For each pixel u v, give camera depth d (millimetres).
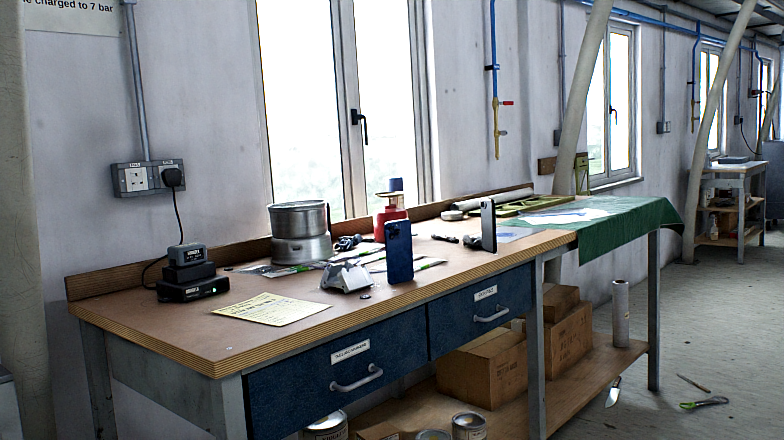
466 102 2669
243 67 1798
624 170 4251
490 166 2842
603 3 2670
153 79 1592
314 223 1638
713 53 5805
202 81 1699
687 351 3070
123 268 1461
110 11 1498
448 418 2064
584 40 2754
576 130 2862
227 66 1757
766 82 7748
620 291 2567
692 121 5067
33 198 1155
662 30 4528
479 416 1830
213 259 1646
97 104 1489
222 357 959
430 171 2572
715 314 3612
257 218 1863
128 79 1543
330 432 1722
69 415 1477
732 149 6332
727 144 6164
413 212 2280
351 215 2247
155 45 1592
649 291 2592
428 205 2346
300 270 1542
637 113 4296
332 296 1287
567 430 2353
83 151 1470
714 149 6010
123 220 1552
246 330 1090
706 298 3937
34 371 1217
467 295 1507
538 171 3184
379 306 1221
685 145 5102
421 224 2216
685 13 4920
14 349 1188
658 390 2651
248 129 1822
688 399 2549
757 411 2412
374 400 2312
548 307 2332
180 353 1016
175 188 1603
